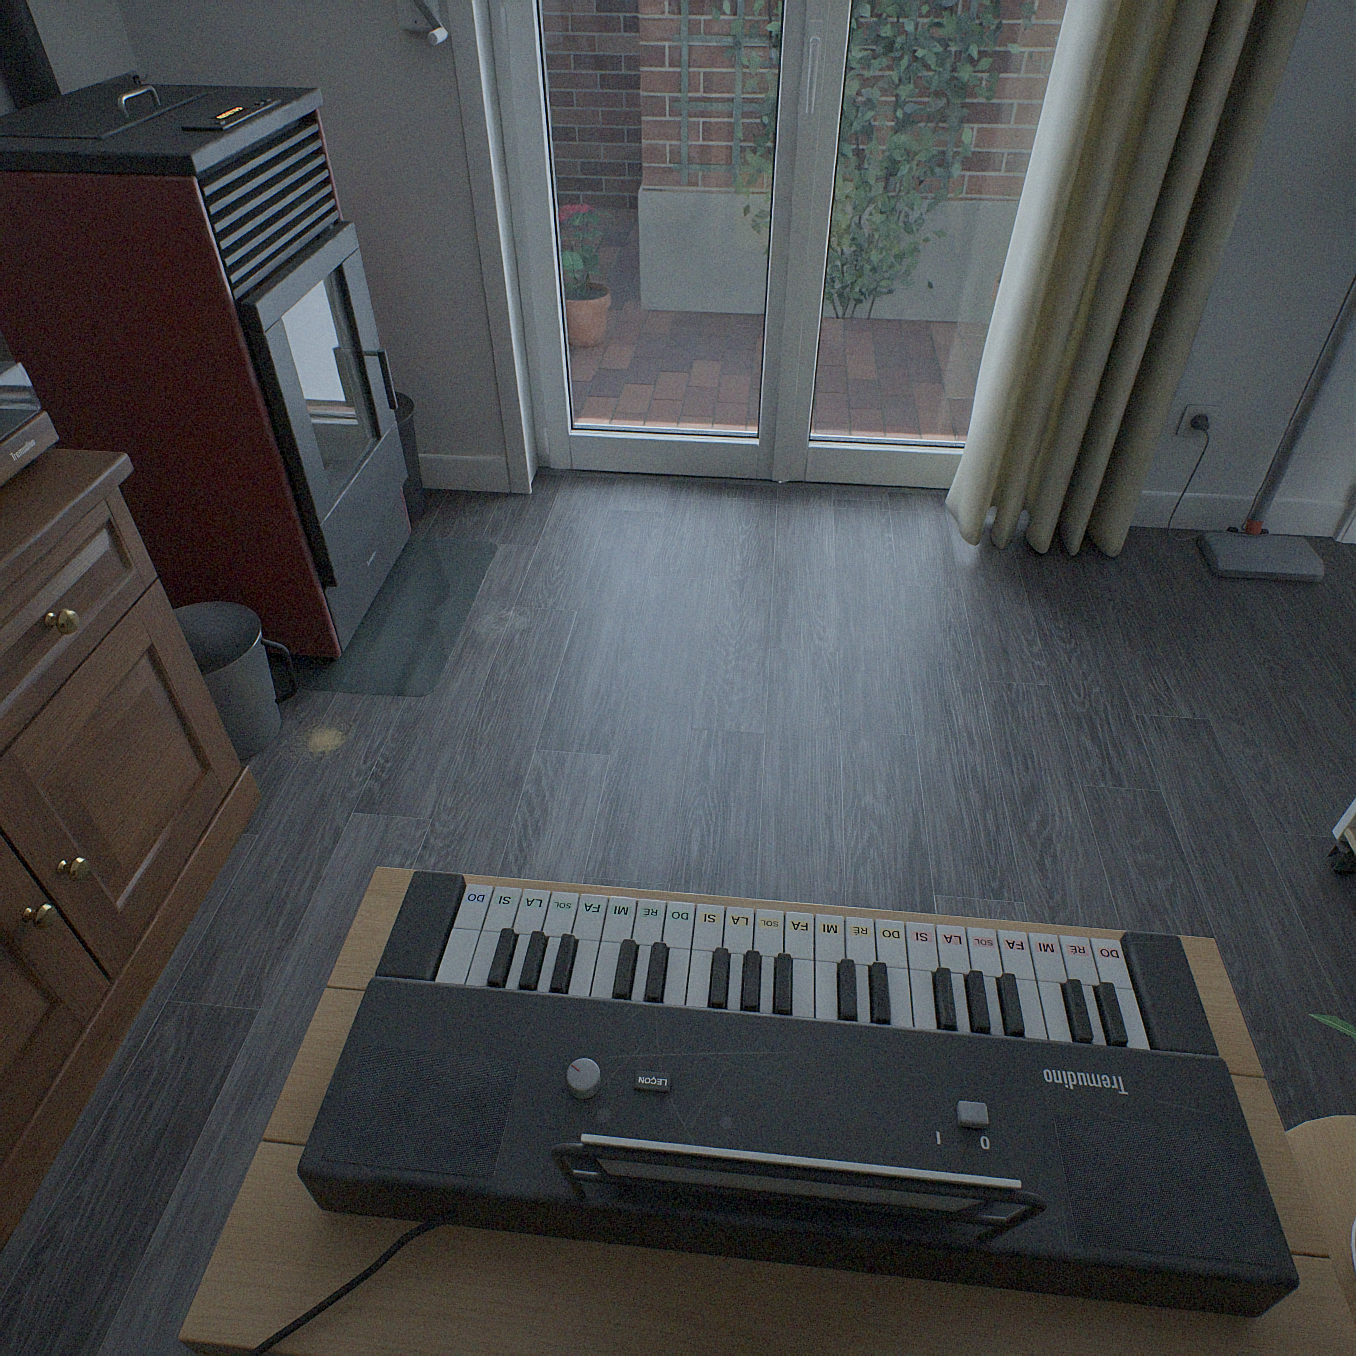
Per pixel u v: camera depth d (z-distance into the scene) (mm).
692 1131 607
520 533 2495
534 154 2198
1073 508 2345
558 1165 494
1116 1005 672
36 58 1680
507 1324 586
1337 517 2444
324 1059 714
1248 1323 587
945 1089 627
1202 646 2145
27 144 1437
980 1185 454
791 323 2381
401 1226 628
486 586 2319
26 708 1211
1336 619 2219
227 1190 1283
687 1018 665
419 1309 592
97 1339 1156
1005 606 2257
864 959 713
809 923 736
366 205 2195
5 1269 1212
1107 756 1889
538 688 2040
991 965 709
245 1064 1415
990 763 1874
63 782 1290
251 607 1965
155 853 1500
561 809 1786
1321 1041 1441
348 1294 599
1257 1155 598
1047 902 1630
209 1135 1338
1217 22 1695
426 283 2300
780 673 2077
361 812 1781
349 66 2013
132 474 1777
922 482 2645
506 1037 655
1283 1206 637
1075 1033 665
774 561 2398
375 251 2263
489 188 2132
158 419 1694
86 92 1711
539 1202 579
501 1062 641
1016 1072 636
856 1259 585
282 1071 1407
